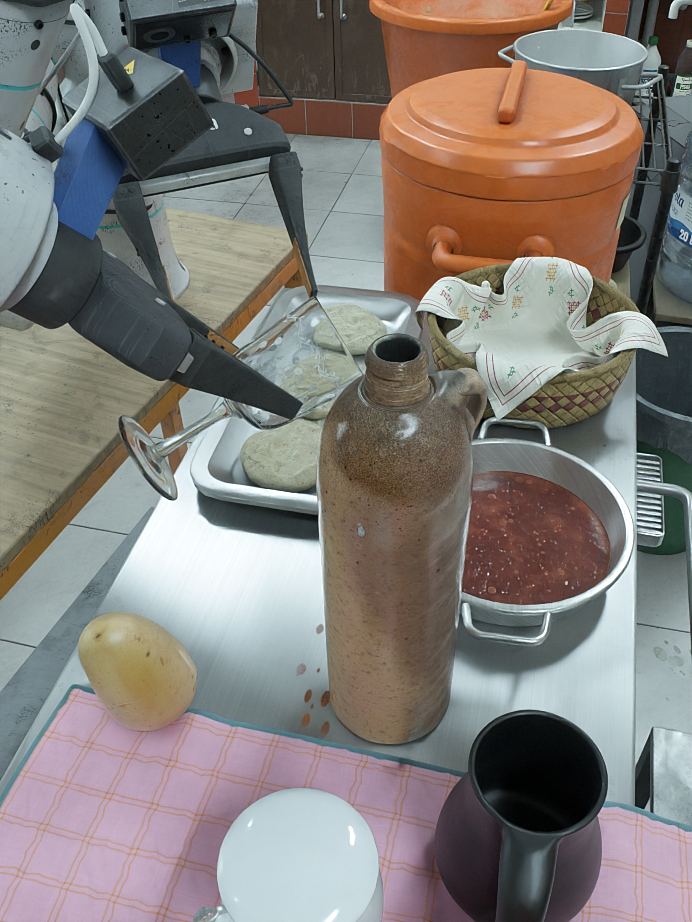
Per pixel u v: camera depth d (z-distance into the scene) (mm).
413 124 1043
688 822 945
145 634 543
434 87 1103
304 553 724
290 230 592
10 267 377
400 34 2413
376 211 3072
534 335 943
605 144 994
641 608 1739
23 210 374
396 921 502
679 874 527
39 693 1330
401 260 1144
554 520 732
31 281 403
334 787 568
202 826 550
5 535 858
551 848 419
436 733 597
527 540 716
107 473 977
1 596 853
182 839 544
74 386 1040
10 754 1253
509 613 626
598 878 518
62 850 539
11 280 380
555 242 1036
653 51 3215
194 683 588
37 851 538
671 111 2367
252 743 593
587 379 779
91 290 427
